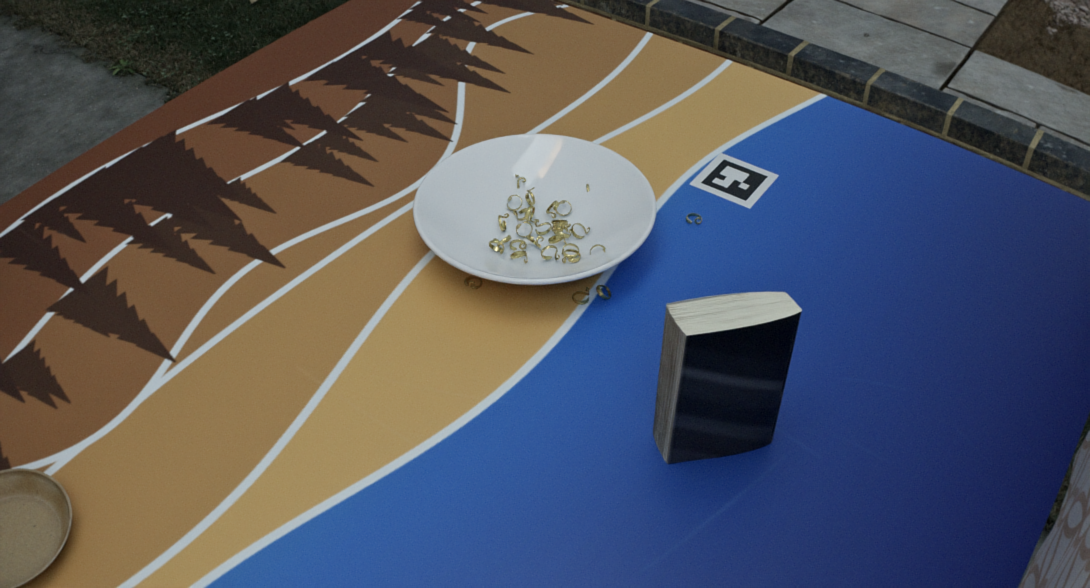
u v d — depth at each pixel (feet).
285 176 4.355
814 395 3.378
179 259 3.964
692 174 4.305
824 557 2.906
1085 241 3.953
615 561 2.925
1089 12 10.794
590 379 3.457
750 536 2.973
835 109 4.682
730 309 2.865
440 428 3.311
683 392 2.959
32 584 2.853
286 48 5.204
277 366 3.526
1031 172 7.652
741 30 8.871
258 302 3.769
